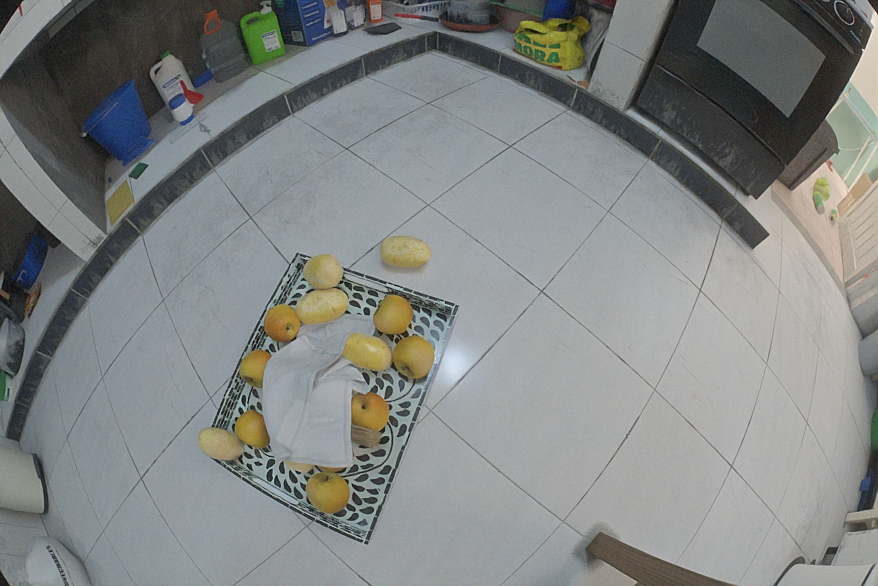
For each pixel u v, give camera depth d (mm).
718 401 557
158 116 871
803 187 1013
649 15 504
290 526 454
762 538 384
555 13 890
